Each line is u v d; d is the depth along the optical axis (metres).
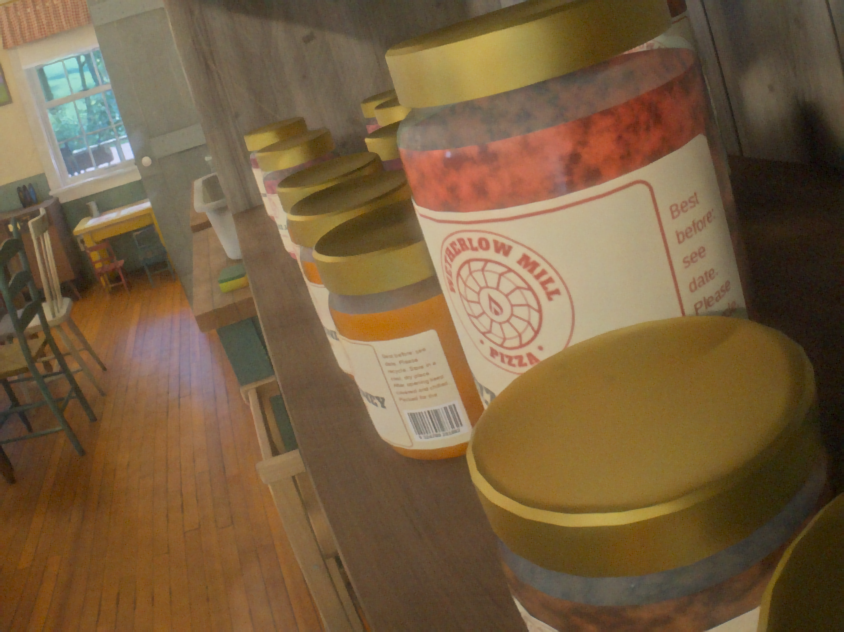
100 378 3.308
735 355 0.137
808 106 0.472
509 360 0.190
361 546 0.227
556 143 0.177
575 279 0.178
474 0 0.965
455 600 0.187
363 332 0.278
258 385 1.378
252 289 0.573
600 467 0.115
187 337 3.710
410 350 0.273
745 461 0.102
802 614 0.064
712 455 0.108
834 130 0.454
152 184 4.048
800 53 0.467
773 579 0.073
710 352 0.141
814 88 0.463
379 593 0.197
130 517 1.975
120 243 5.407
